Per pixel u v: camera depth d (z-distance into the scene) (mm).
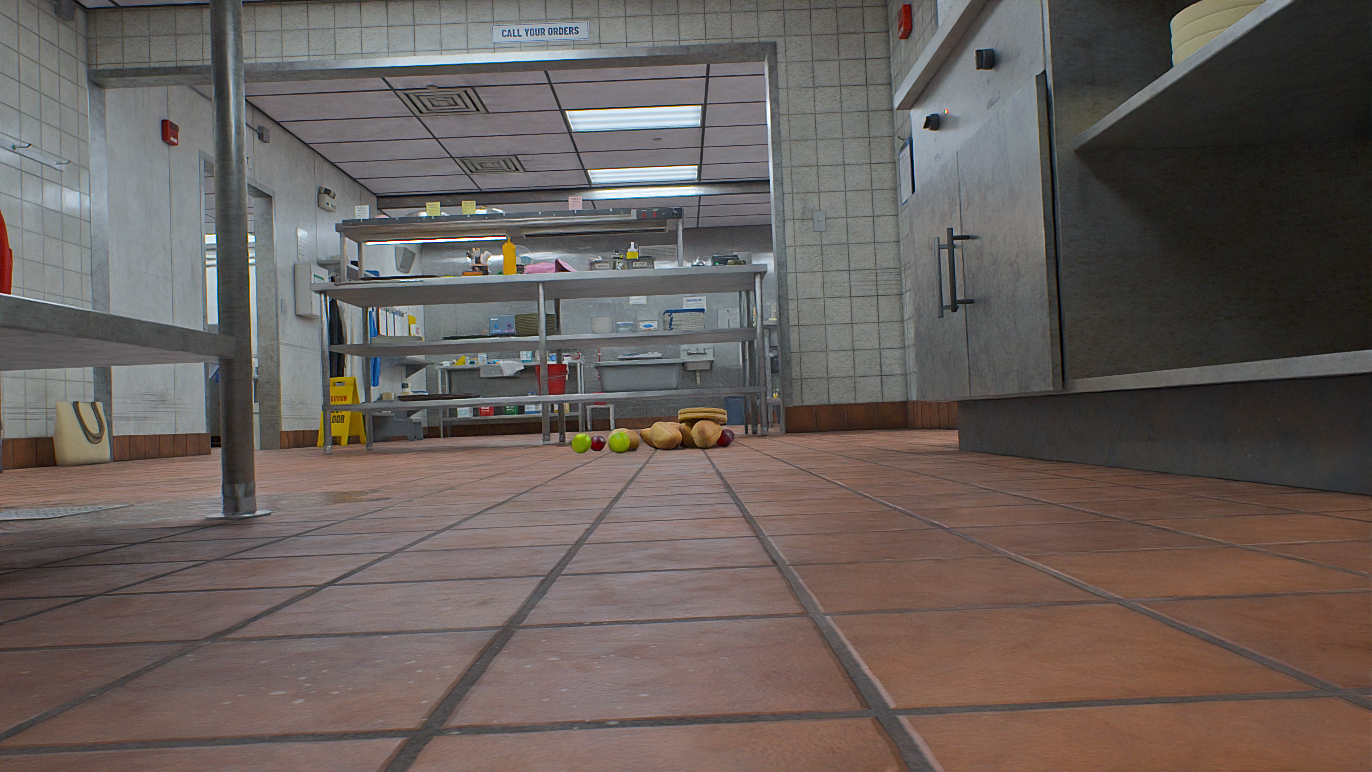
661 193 10263
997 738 288
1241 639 392
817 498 1125
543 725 319
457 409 11516
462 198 10254
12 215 4588
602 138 8519
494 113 7706
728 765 275
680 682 364
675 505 1113
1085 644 394
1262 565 559
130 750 311
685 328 4912
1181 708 308
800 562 645
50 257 4854
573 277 4778
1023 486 1168
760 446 3128
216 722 338
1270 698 314
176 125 6068
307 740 314
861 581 563
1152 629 415
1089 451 1517
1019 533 743
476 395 5003
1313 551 600
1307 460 988
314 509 1286
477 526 972
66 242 4987
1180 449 1239
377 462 3177
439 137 8285
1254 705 308
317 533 971
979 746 281
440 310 11959
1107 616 444
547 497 1321
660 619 480
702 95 7497
